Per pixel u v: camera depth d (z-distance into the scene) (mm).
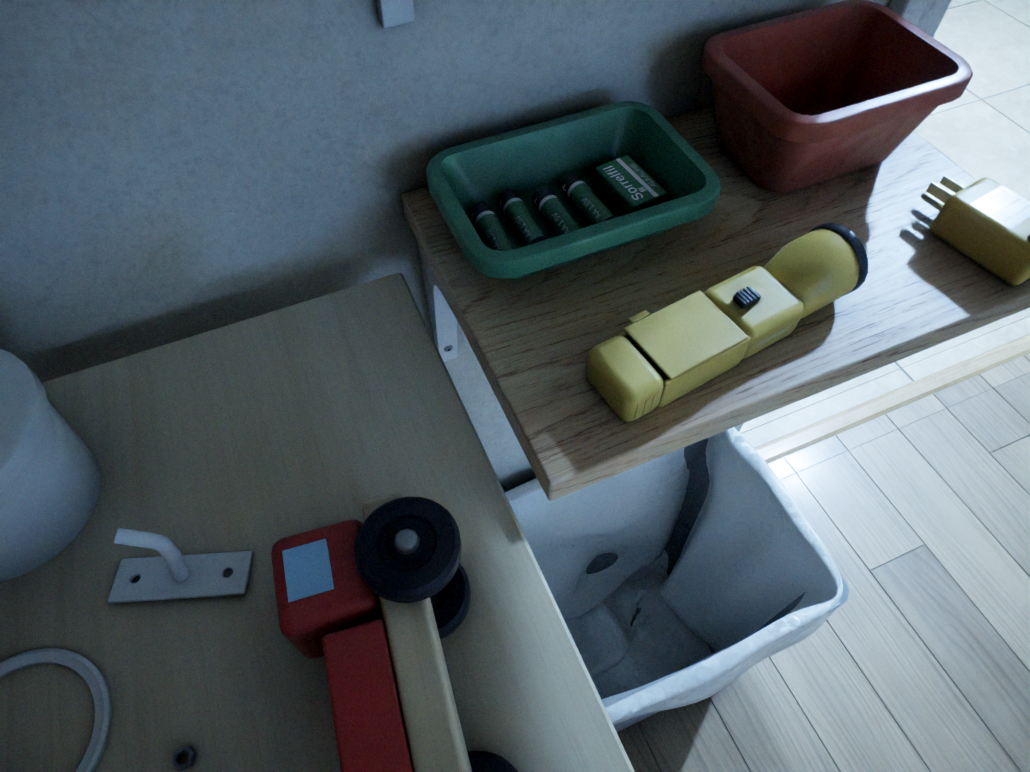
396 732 242
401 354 410
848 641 1175
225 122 382
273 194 428
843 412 1440
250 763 287
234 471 366
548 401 365
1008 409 1439
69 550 342
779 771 1065
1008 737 1087
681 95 500
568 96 461
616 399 346
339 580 274
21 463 295
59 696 303
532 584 328
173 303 460
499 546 340
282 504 355
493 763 275
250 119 386
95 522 350
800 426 1423
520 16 404
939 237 428
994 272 408
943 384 1473
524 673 305
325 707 299
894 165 472
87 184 378
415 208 455
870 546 1272
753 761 1074
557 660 308
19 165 356
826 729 1098
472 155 428
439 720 244
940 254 422
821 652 1166
